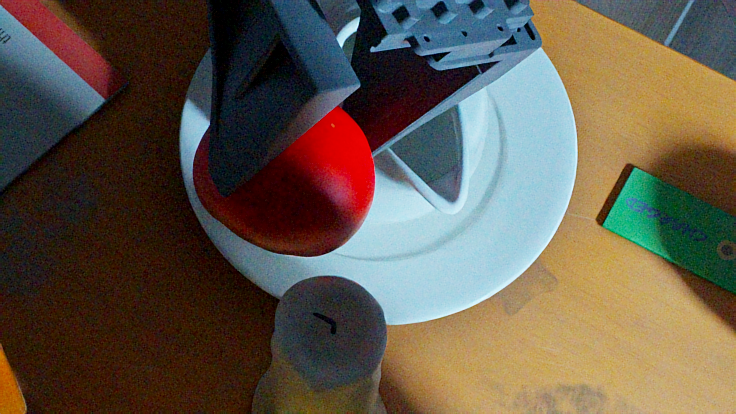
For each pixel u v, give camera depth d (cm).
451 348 79.8
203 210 79.5
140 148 83.2
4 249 80.9
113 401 78.2
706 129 84.7
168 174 82.7
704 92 85.5
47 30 85.0
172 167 82.8
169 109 84.0
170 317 79.9
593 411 78.9
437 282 78.8
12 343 79.1
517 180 81.2
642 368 79.8
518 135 82.1
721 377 79.7
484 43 59.0
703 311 81.0
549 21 86.8
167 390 78.5
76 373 78.6
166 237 81.4
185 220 81.8
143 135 83.4
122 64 84.9
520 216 80.3
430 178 80.6
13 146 82.5
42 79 84.0
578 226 82.4
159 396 78.4
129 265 80.8
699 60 194.3
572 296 81.0
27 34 84.9
